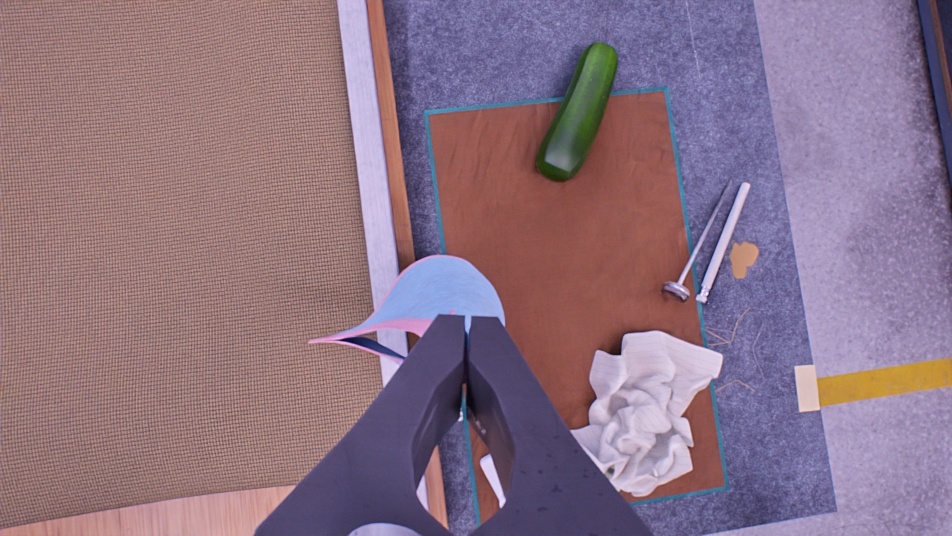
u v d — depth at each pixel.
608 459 0.506
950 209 1.540
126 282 0.505
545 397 0.150
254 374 0.490
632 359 0.557
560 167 0.515
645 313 0.568
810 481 0.571
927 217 1.533
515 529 0.119
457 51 0.572
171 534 0.500
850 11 1.557
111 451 0.474
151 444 0.477
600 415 0.541
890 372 1.493
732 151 0.588
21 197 0.505
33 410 0.473
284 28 0.510
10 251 0.499
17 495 0.471
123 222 0.512
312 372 0.492
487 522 0.120
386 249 0.490
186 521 0.501
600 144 0.576
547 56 0.579
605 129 0.577
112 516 0.497
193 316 0.502
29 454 0.468
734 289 0.578
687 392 0.544
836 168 1.521
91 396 0.478
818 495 0.571
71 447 0.471
